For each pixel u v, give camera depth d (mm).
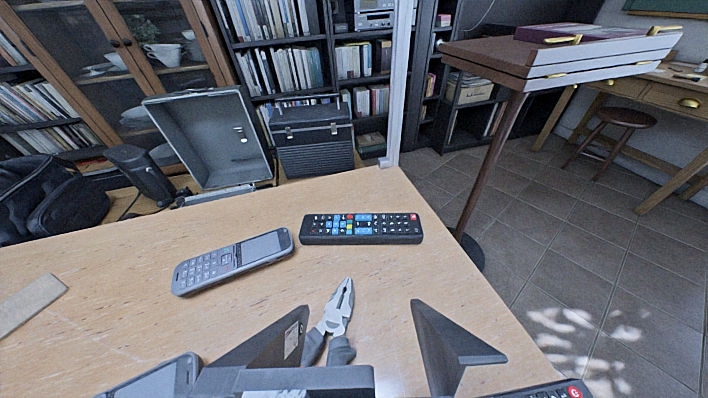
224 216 384
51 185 819
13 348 246
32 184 765
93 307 277
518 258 1237
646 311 1004
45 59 1005
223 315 263
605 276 1134
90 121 1204
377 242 318
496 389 202
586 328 969
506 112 702
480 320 245
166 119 876
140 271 312
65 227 789
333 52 1397
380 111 1788
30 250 350
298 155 997
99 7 950
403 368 217
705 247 1220
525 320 1007
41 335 255
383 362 221
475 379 208
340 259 310
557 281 1130
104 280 304
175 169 1509
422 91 1737
